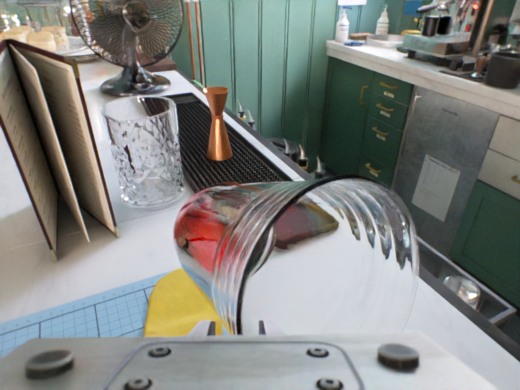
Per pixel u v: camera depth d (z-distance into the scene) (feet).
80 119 1.305
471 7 5.508
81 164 1.484
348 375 0.166
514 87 4.718
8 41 1.448
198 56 6.507
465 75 5.225
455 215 5.899
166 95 3.094
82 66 4.076
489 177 5.140
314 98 8.097
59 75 1.273
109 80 3.305
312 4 7.016
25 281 1.329
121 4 2.835
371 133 7.106
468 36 5.651
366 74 6.827
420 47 5.885
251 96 7.370
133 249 1.490
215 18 6.324
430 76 5.501
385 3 7.736
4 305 1.234
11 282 1.323
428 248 2.218
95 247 1.495
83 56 4.155
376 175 7.259
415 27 8.162
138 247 1.501
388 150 6.801
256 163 2.067
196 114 2.715
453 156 5.679
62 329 1.147
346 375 0.166
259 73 7.208
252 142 2.397
